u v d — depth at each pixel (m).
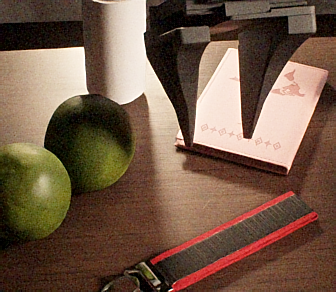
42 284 0.576
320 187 0.657
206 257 0.590
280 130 0.691
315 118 0.725
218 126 0.694
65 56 0.793
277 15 0.513
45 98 0.742
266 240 0.604
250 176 0.666
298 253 0.602
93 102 0.616
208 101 0.721
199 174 0.667
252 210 0.628
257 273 0.587
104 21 0.673
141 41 0.701
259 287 0.577
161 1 0.878
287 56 0.553
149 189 0.653
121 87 0.715
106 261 0.594
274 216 0.622
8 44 2.217
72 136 0.604
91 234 0.614
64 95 0.746
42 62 0.785
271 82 0.570
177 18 0.585
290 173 0.669
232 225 0.615
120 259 0.596
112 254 0.599
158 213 0.632
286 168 0.660
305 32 0.519
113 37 0.682
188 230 0.619
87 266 0.590
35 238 0.581
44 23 2.300
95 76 0.714
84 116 0.607
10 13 0.873
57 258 0.595
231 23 0.530
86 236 0.613
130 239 0.611
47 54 0.796
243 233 0.609
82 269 0.588
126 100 0.726
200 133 0.687
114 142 0.609
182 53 0.520
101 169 0.610
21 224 0.563
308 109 0.716
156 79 0.766
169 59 0.576
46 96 0.744
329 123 0.720
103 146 0.605
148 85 0.759
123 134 0.615
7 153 0.571
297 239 0.613
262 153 0.669
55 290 0.573
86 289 0.574
